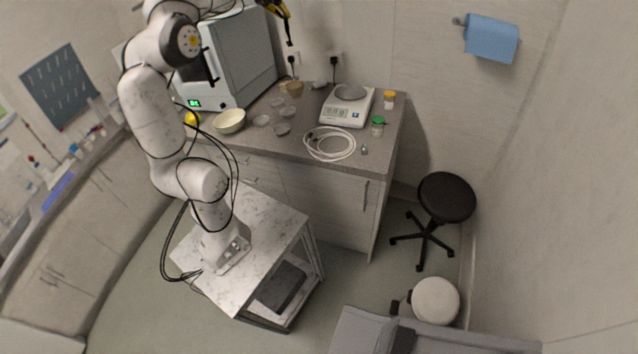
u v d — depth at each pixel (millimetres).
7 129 710
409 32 888
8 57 573
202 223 574
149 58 338
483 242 1163
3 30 476
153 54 332
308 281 1283
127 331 1194
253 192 937
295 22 1034
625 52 243
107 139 1189
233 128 931
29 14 584
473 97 992
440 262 1408
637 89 229
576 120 494
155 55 334
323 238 1415
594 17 323
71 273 1012
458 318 1118
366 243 1258
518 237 798
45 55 820
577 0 376
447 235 1526
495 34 625
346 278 1419
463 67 904
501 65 805
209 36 745
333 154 815
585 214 421
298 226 816
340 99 954
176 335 1208
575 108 497
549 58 636
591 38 361
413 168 1530
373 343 592
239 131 982
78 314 1035
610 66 307
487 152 1187
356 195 955
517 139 960
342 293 1359
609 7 253
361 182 880
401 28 888
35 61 765
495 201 1130
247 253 760
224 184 522
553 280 497
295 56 1171
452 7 720
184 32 330
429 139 1304
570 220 487
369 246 1299
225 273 718
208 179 482
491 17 672
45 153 1048
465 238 1447
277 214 857
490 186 1246
